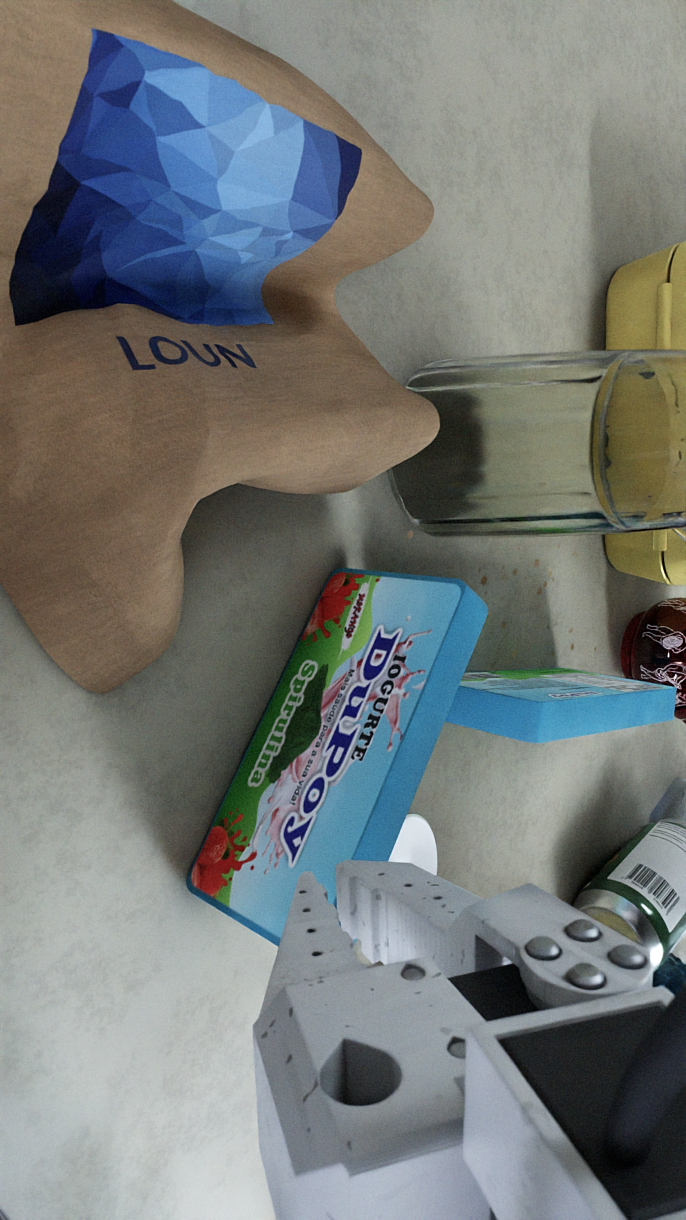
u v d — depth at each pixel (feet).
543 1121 0.291
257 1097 0.457
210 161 0.822
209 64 0.755
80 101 0.696
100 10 0.668
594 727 1.297
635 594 1.912
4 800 0.891
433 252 1.294
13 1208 0.947
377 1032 0.417
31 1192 0.961
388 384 1.050
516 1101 0.302
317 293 1.127
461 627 1.022
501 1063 0.321
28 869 0.918
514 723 1.199
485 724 1.236
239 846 1.040
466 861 1.530
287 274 1.064
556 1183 0.276
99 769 0.969
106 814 0.982
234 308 1.026
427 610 1.043
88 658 0.910
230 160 0.828
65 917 0.957
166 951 1.064
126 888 1.012
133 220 0.861
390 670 1.031
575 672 1.621
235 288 1.027
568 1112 0.296
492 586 1.500
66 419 0.820
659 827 1.924
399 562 1.311
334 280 1.130
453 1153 0.354
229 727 1.101
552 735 1.207
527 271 1.479
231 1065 1.164
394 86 1.198
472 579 1.454
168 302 0.963
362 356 1.083
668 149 1.808
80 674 0.922
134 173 0.811
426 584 1.067
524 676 1.476
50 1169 0.976
